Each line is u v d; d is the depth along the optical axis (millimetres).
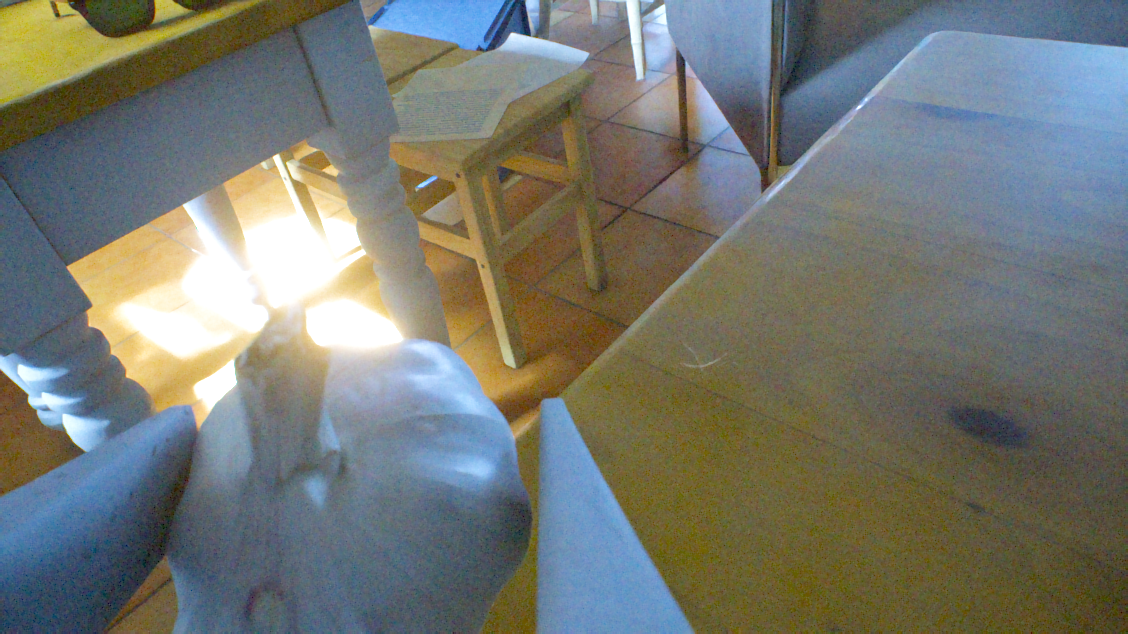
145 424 111
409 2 2162
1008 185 326
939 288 283
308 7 766
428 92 1295
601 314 1485
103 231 727
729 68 1287
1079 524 205
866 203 331
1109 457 219
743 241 323
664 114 2104
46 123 627
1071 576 194
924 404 243
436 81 1329
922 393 246
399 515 100
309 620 96
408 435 106
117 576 98
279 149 838
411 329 1101
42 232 689
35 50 699
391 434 105
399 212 1005
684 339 282
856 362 261
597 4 2659
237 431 98
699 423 250
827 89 1163
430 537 101
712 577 208
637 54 2254
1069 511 208
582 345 1423
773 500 223
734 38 1225
